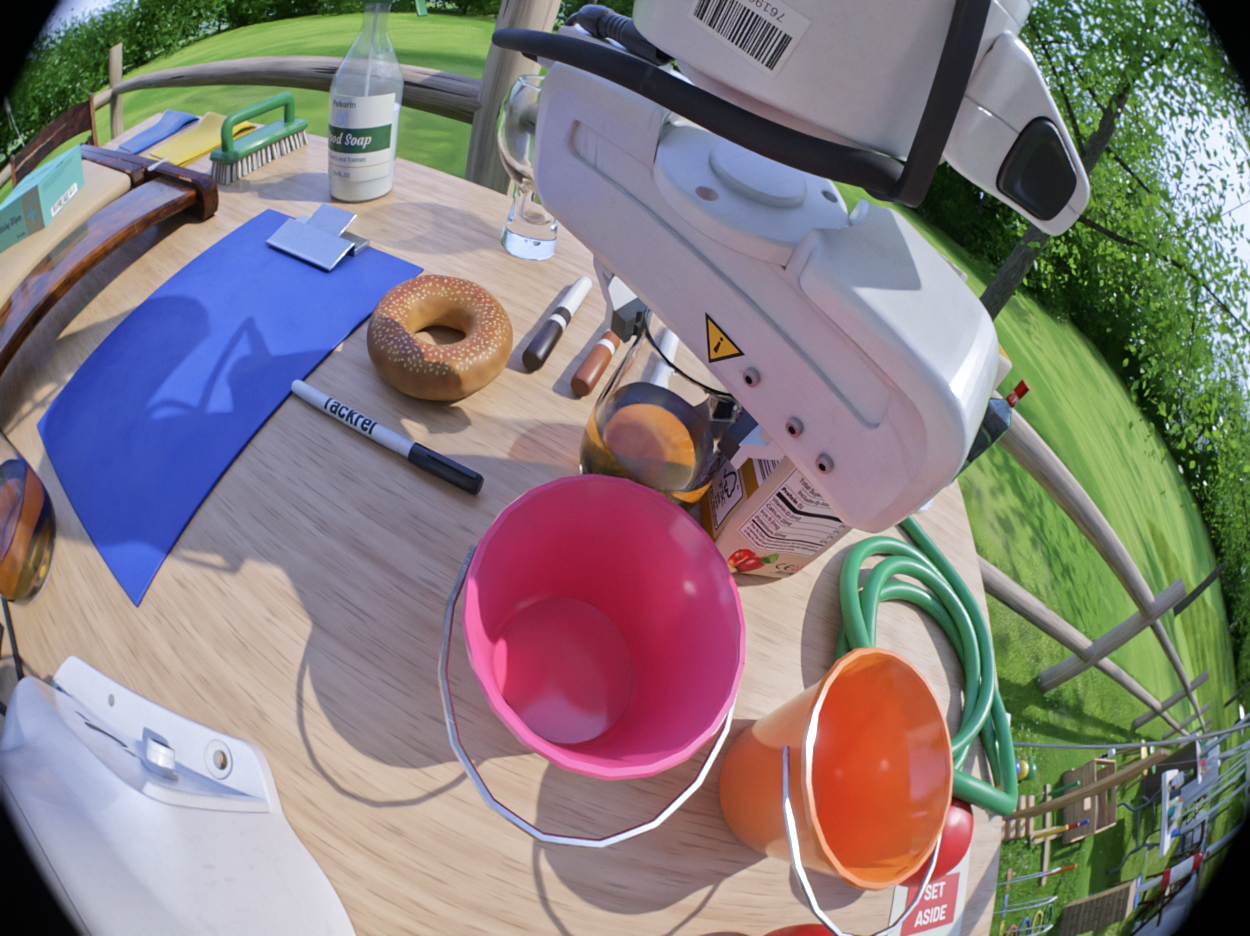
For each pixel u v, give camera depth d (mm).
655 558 183
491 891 126
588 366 303
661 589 187
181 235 253
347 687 155
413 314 263
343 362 252
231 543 162
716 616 159
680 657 173
